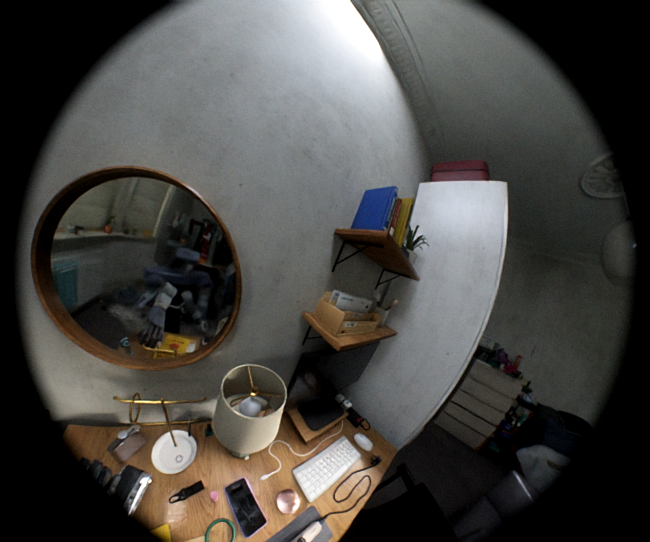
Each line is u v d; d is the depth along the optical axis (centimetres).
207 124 16.4
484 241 47.0
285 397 26.8
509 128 34.6
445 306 56.1
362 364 60.6
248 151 24.2
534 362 68.9
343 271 55.8
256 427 18.6
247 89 17.1
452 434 89.4
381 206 41.3
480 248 48.2
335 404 54.8
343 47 21.4
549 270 76.9
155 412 18.5
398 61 34.9
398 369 62.7
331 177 40.3
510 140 40.4
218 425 18.3
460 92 36.4
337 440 40.4
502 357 98.3
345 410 53.3
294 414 43.6
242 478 16.7
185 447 16.8
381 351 73.2
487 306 41.4
